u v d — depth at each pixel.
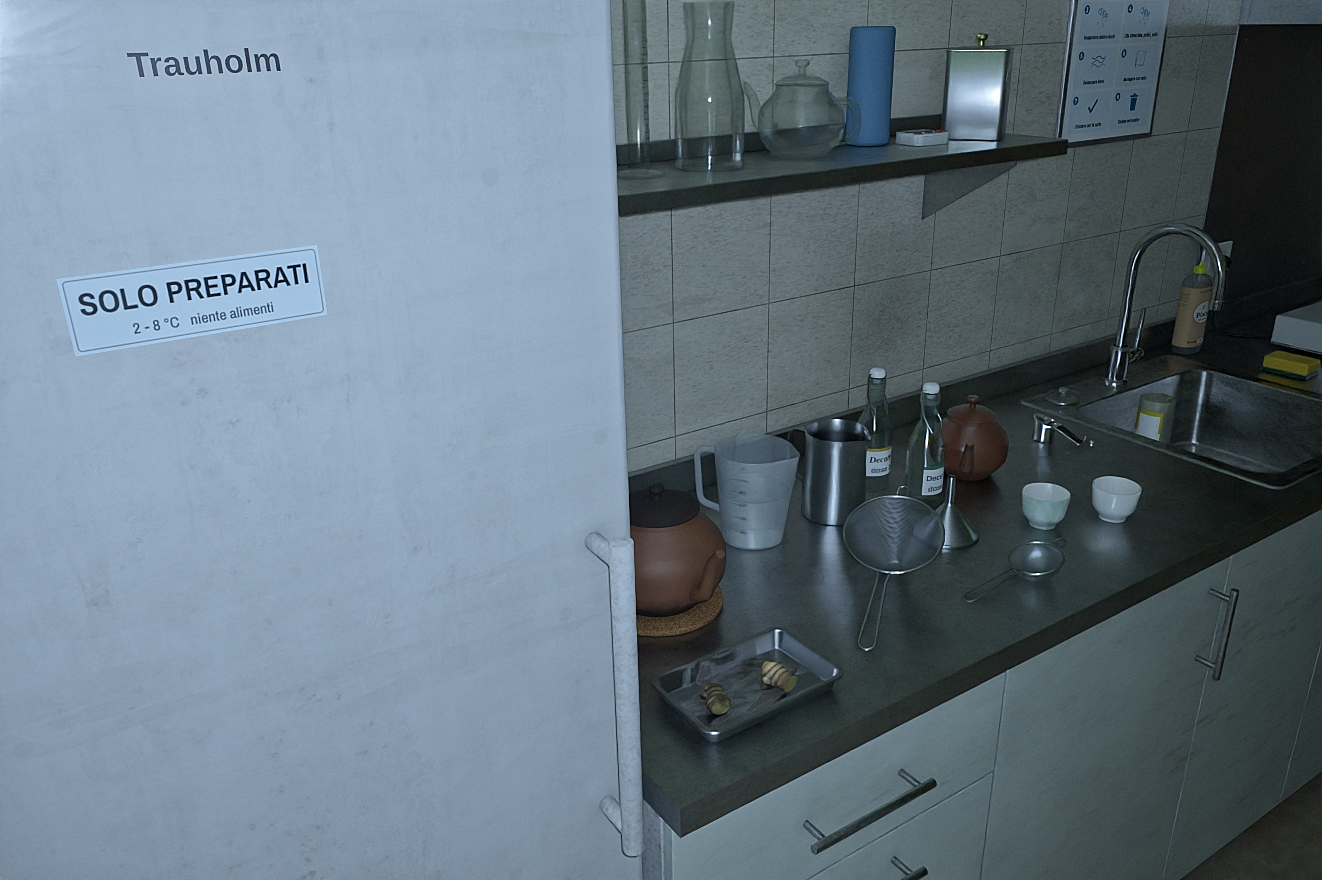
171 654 0.755
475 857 0.980
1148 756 1.751
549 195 0.810
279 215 0.703
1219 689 1.830
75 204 0.634
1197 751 1.861
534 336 0.842
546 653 0.951
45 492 0.675
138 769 0.768
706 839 1.161
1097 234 2.270
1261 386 2.252
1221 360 2.412
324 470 0.777
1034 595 1.469
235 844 0.832
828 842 1.222
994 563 1.555
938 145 1.697
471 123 0.758
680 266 1.673
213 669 0.776
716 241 1.698
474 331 0.810
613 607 0.912
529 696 0.956
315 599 0.805
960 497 1.766
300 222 0.712
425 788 0.922
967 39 1.872
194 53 0.645
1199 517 1.682
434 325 0.790
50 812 0.741
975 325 2.133
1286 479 1.802
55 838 0.749
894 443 1.989
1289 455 2.227
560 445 0.889
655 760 1.160
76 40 0.609
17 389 0.647
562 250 0.832
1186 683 1.745
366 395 0.777
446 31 0.727
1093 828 1.717
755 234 1.739
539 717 0.970
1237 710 1.906
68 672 0.718
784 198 1.749
